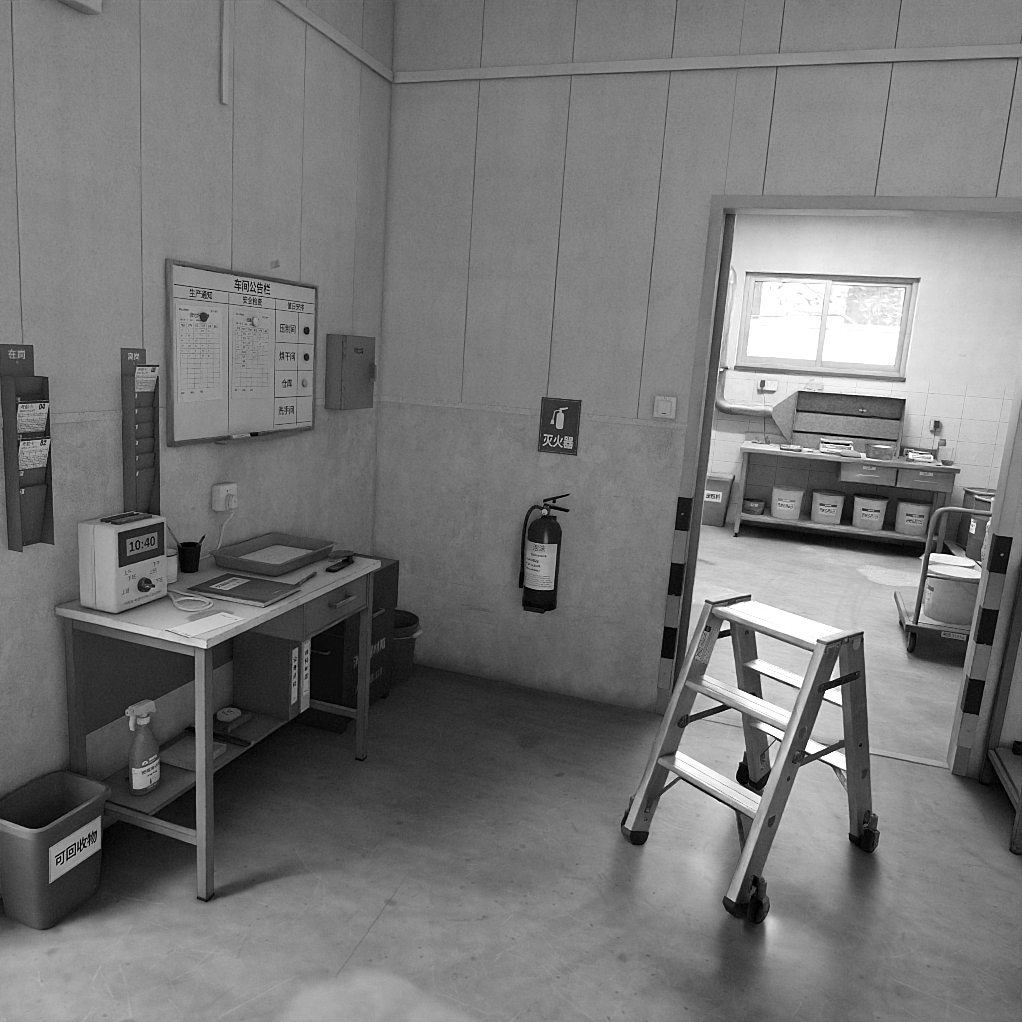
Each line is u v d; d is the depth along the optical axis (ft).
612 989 6.325
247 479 9.361
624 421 10.916
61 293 6.677
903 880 7.950
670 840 8.380
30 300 6.413
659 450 10.826
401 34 11.134
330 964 6.382
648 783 8.147
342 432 11.246
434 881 7.479
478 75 10.804
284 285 9.505
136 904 6.889
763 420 25.012
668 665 11.221
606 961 6.620
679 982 6.442
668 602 11.083
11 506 6.419
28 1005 5.770
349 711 9.512
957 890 7.841
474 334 11.452
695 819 8.801
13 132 6.086
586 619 11.547
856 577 19.930
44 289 6.520
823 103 9.532
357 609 8.954
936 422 23.202
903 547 23.895
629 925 7.066
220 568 8.454
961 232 22.449
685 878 7.770
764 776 9.494
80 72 6.567
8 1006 5.747
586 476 11.222
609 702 11.624
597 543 11.317
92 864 6.848
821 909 7.440
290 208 9.476
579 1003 6.164
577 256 10.794
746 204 9.982
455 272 11.405
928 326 23.088
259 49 8.598
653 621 11.219
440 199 11.313
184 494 8.391
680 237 10.315
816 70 9.503
